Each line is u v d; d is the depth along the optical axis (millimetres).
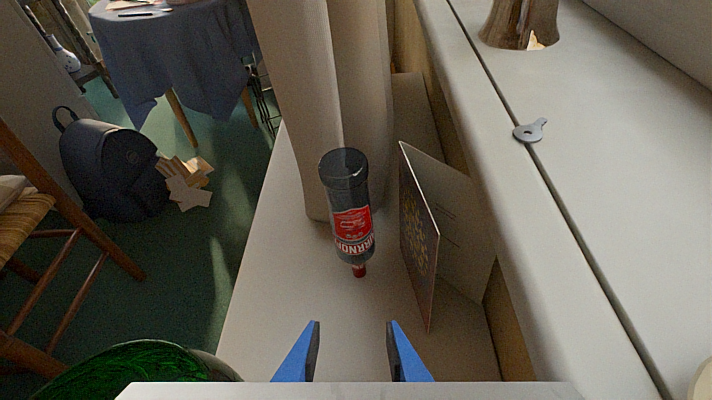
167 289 1233
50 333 1155
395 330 143
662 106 243
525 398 69
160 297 1213
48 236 1073
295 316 360
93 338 1128
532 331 150
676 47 272
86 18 2527
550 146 224
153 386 72
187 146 1843
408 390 71
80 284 1281
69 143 1277
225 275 1253
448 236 327
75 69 2108
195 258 1319
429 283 285
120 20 1280
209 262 1300
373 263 397
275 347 339
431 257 262
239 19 1451
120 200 1374
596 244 170
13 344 801
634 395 125
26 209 884
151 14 1298
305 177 382
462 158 415
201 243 1368
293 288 383
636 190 192
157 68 1419
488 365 311
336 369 320
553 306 150
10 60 1264
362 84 323
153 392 70
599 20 353
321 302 369
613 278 157
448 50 335
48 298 1251
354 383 74
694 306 145
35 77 1340
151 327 1137
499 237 187
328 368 321
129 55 1348
